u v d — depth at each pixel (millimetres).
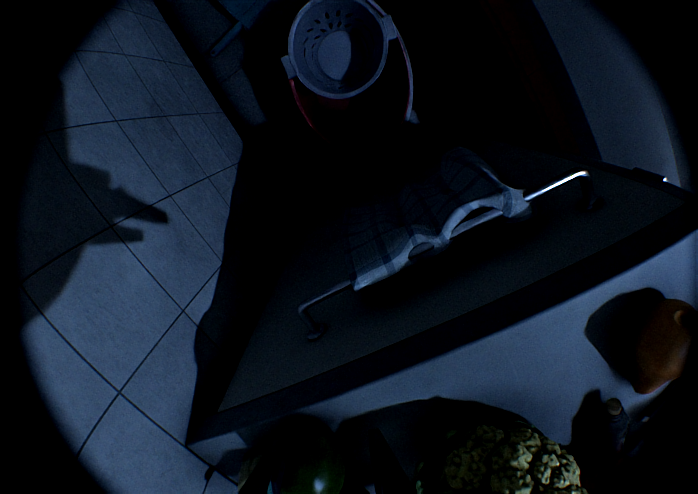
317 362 344
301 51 680
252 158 916
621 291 231
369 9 610
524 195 312
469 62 892
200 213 567
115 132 443
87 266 320
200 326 444
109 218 375
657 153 749
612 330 249
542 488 202
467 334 264
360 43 746
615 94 692
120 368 305
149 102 557
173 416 336
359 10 630
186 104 689
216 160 710
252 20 844
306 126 981
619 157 761
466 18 839
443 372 268
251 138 979
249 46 878
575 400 288
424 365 264
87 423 245
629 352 261
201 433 334
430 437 310
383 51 646
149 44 636
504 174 503
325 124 862
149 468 278
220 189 670
